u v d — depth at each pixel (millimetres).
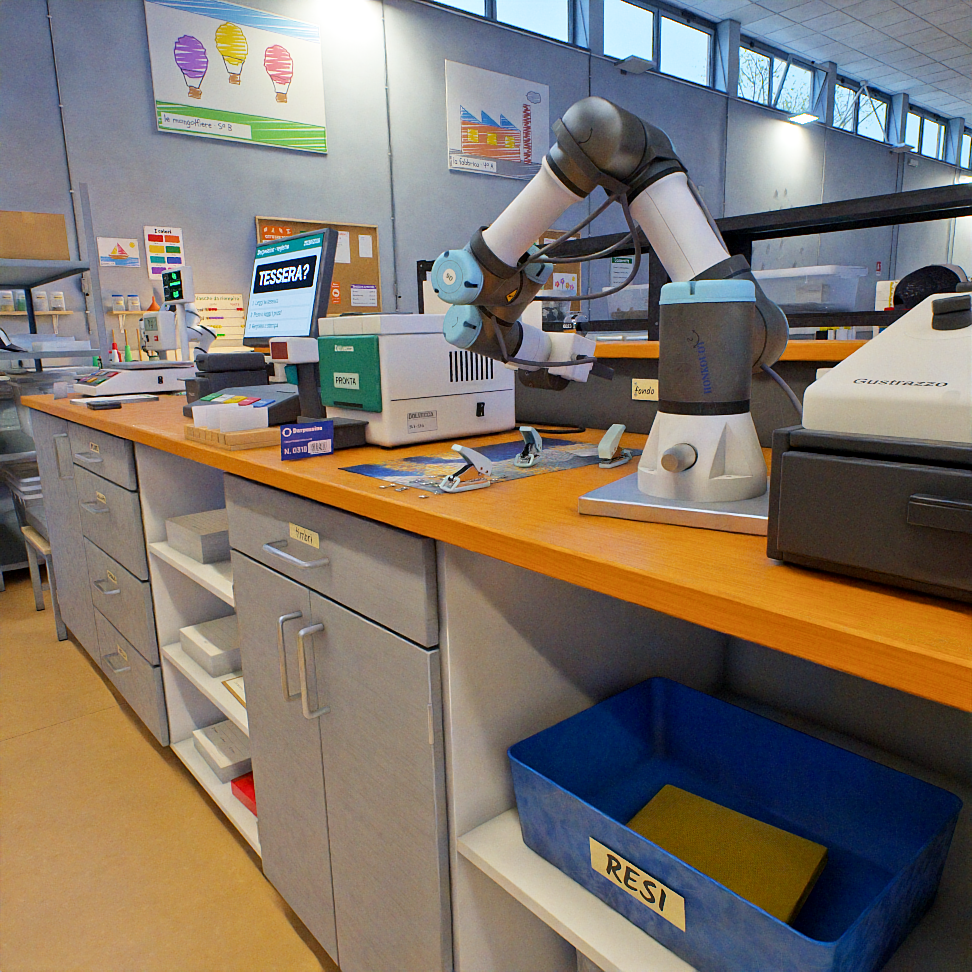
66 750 2073
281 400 1557
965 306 582
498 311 992
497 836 926
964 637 441
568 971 1115
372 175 7541
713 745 1013
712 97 10813
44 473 2600
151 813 1788
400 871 1006
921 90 14434
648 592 575
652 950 750
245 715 1505
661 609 568
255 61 6642
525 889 837
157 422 1684
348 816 1106
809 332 13415
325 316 1599
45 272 3907
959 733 1006
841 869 848
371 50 7340
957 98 15015
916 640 438
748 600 511
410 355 1192
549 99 8872
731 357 709
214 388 1994
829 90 12807
